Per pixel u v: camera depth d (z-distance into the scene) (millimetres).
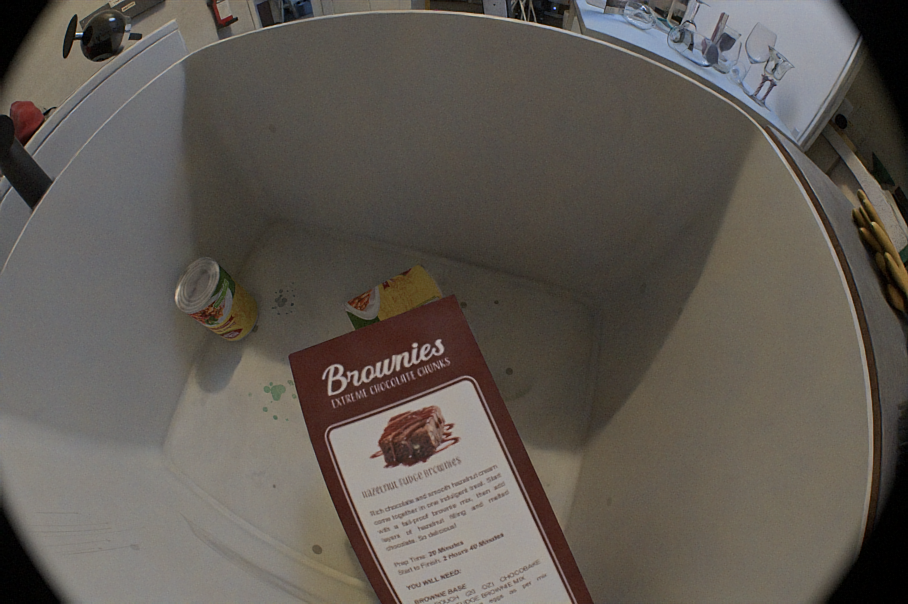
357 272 420
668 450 175
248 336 372
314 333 377
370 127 275
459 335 158
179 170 260
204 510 234
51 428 111
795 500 55
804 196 90
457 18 167
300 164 343
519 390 346
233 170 346
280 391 337
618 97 180
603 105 191
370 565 106
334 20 180
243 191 378
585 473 281
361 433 135
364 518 117
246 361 355
